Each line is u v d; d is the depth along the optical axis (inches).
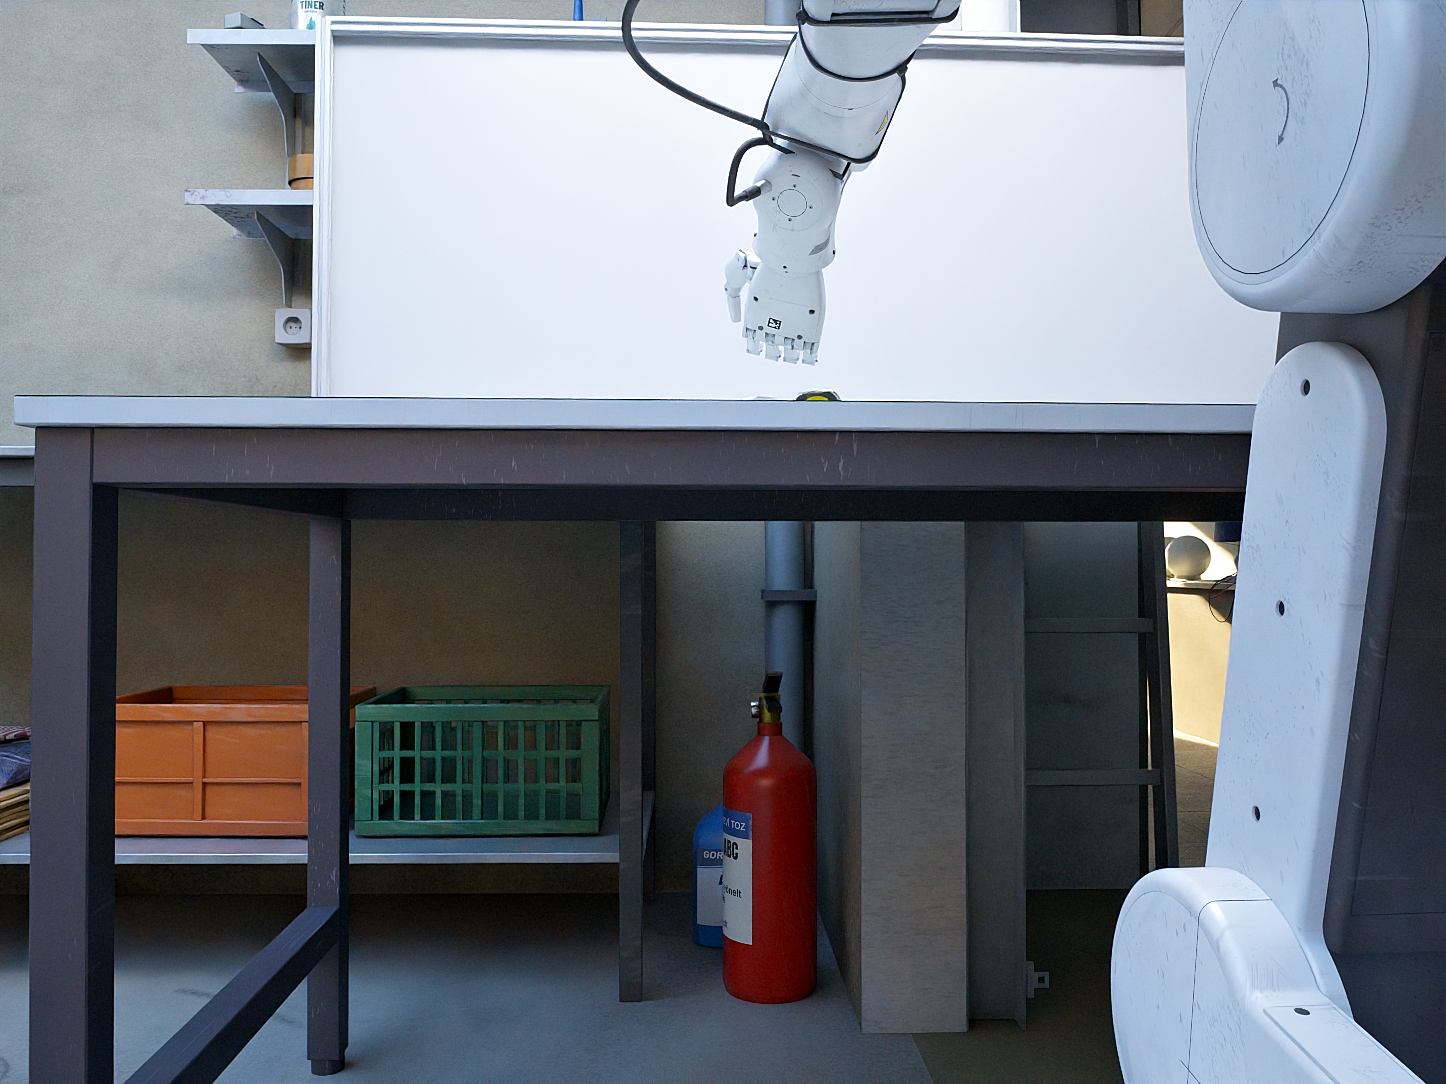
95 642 32.98
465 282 60.96
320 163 60.10
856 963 64.95
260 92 89.63
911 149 62.39
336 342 60.53
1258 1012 18.31
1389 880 19.04
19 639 89.47
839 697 72.96
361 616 90.16
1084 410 33.91
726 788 69.16
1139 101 63.13
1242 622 21.29
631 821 67.66
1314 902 19.37
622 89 61.64
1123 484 34.33
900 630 63.57
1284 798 19.87
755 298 43.05
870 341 62.03
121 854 68.33
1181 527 205.56
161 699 82.02
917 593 63.64
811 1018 65.09
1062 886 91.02
